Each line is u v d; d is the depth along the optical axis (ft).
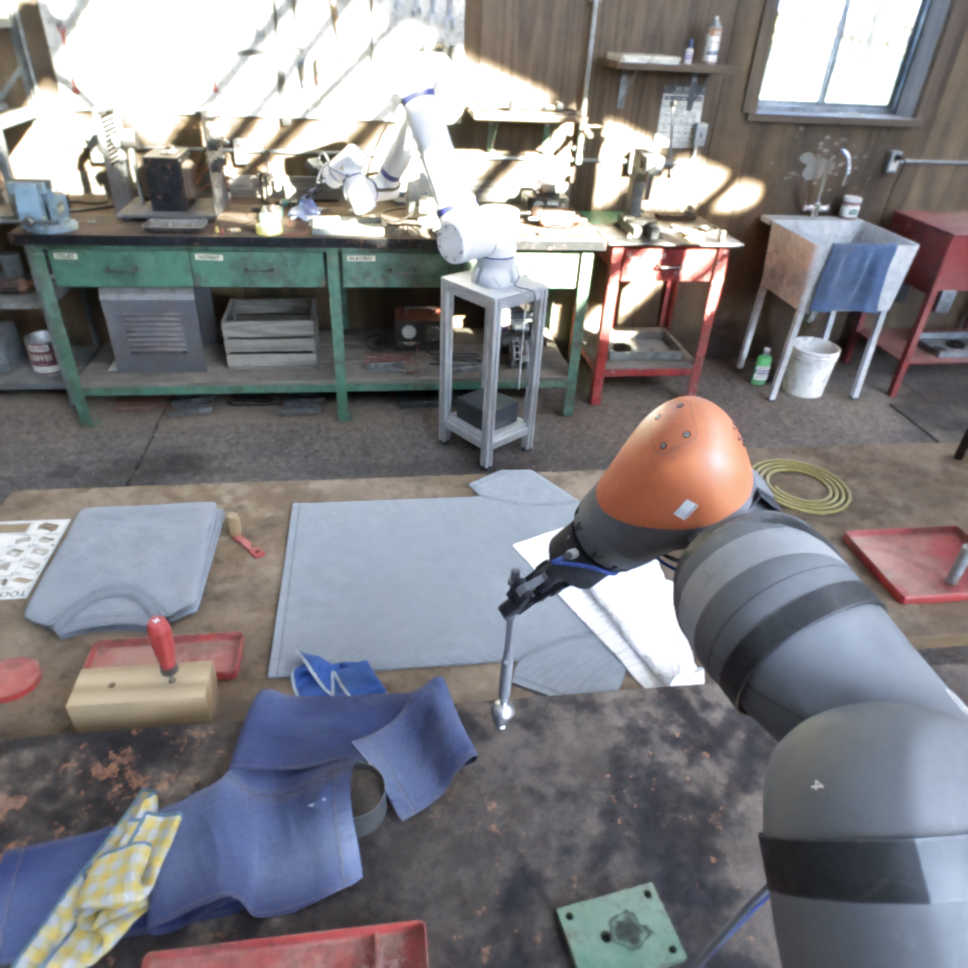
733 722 3.555
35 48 10.208
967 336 14.165
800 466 5.624
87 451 10.496
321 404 12.062
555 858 2.940
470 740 3.249
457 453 10.950
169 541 4.586
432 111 8.539
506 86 11.288
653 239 11.114
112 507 4.854
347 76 10.855
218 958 2.571
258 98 10.855
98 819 2.985
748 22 11.255
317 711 3.471
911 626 4.192
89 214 10.260
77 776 3.143
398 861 2.899
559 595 4.473
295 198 11.280
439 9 10.545
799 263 11.858
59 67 10.307
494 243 9.024
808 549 1.749
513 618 3.053
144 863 2.719
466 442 11.240
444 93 8.978
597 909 2.749
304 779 3.117
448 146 8.649
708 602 1.775
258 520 5.007
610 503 2.420
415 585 4.502
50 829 2.940
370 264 10.313
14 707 3.620
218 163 10.064
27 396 11.802
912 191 13.137
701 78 11.608
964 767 1.148
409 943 2.642
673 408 2.295
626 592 4.481
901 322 14.635
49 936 2.597
